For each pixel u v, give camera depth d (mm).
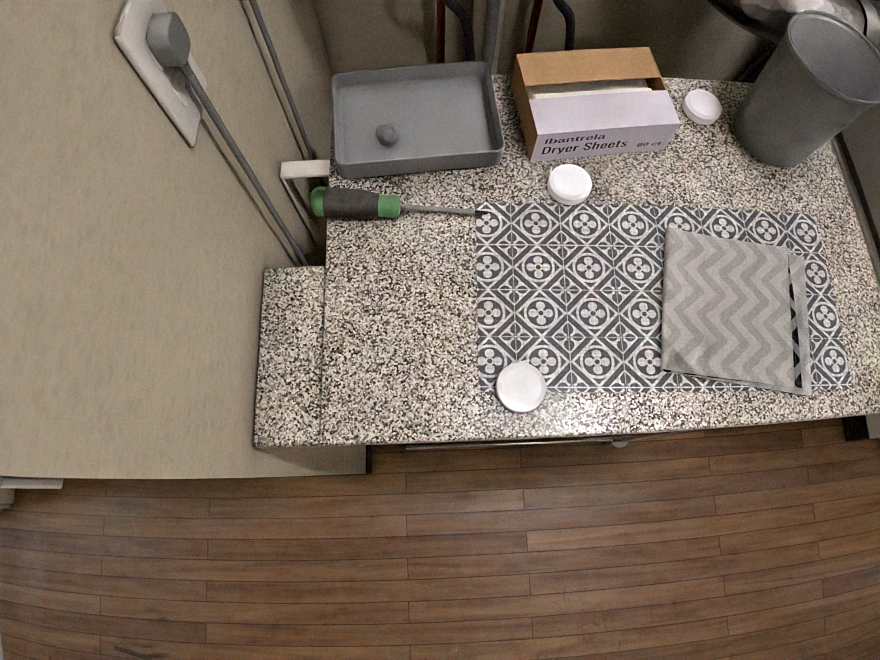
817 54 528
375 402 498
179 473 342
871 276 548
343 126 590
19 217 200
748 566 1290
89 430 247
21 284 202
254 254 517
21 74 193
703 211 566
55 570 1256
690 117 604
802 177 586
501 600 1267
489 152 549
